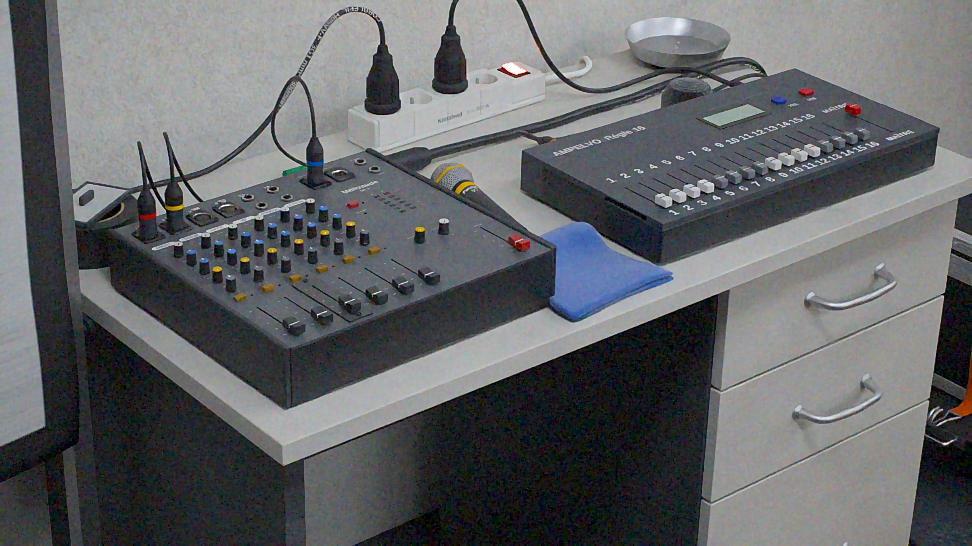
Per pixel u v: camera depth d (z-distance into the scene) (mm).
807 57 3279
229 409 1948
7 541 2585
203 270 2036
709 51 2803
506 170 2459
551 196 2349
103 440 2263
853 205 2390
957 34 3528
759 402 2414
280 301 1991
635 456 2518
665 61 2740
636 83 2728
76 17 2360
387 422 1963
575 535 2670
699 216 2234
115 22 2397
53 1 1968
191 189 2228
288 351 1907
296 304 1988
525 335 2084
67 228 2079
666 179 2305
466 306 2049
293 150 2500
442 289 2020
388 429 2967
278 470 1947
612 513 2590
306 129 2650
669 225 2207
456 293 2032
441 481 2900
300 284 2020
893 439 2645
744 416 2405
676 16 3037
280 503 1963
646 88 2676
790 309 2384
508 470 2754
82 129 2424
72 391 2137
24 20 1932
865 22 3344
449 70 2544
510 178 2438
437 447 3052
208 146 2556
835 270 2414
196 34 2480
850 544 2674
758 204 2293
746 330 2342
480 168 2463
